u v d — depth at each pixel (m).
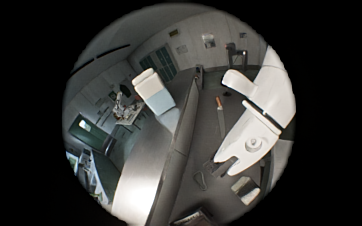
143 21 0.876
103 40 0.662
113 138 2.953
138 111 1.661
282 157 0.183
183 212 0.184
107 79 2.592
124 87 3.495
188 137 0.435
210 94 0.603
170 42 2.414
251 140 0.062
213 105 0.517
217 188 0.218
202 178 0.267
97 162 1.110
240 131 0.074
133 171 0.185
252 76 1.893
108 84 2.695
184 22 1.541
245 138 0.065
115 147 2.431
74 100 1.272
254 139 0.060
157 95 0.243
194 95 0.590
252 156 0.057
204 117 0.486
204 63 2.934
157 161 0.184
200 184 0.258
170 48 2.668
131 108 1.994
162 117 0.292
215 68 2.956
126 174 0.184
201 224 0.078
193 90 0.571
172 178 0.262
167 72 3.406
